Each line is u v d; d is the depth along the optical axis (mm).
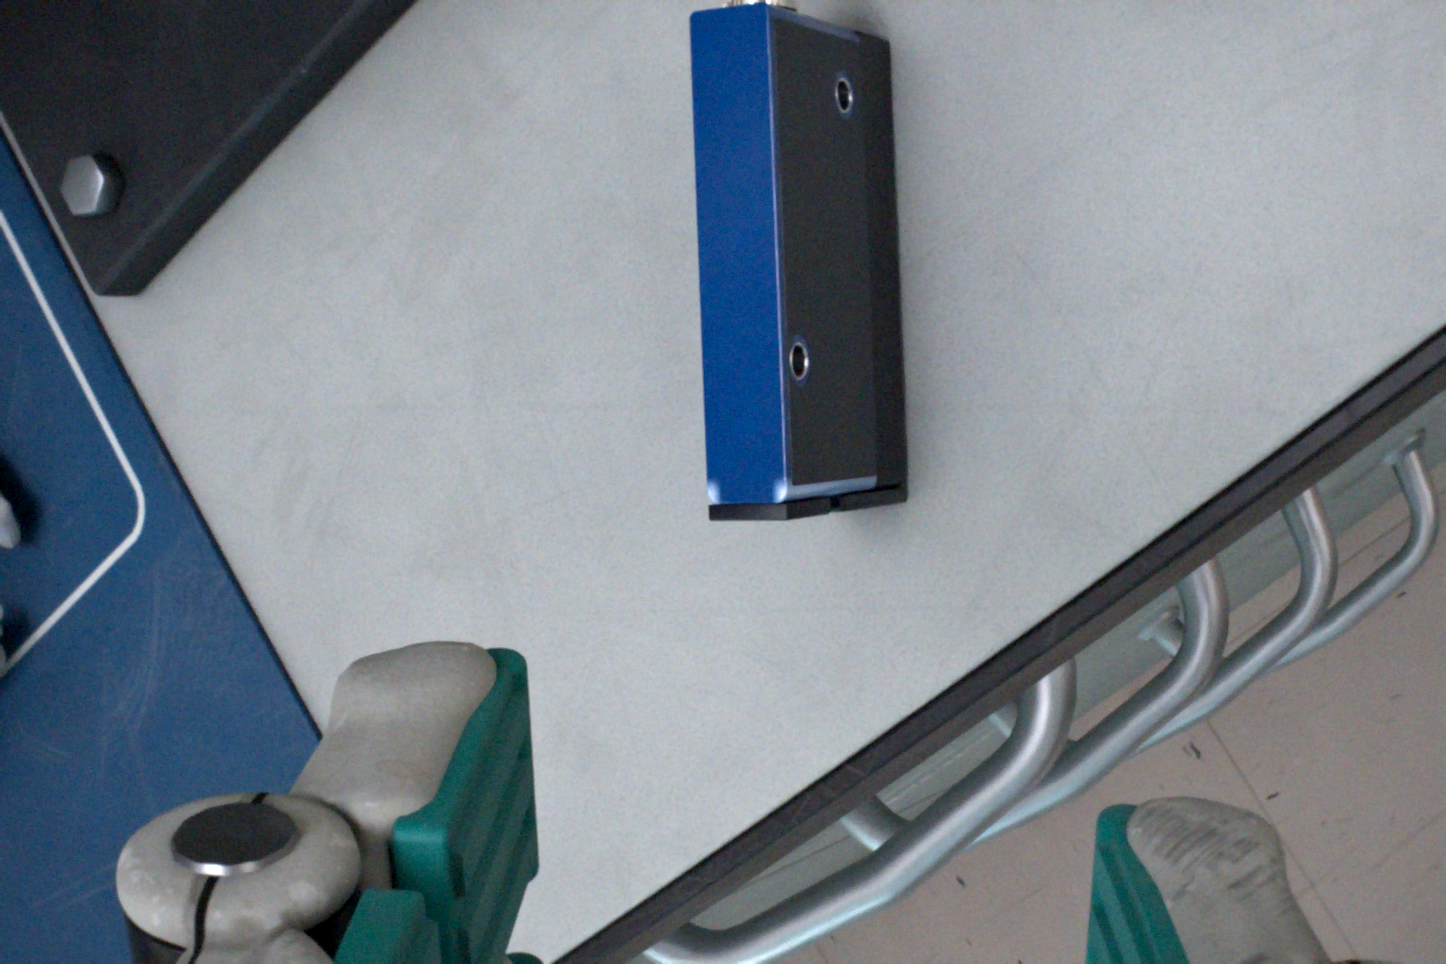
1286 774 1192
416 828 128
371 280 363
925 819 411
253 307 376
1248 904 140
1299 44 283
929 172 311
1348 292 282
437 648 148
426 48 354
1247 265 288
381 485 364
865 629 321
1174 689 499
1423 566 1146
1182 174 292
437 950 122
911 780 831
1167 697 500
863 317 301
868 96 305
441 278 355
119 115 374
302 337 371
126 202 374
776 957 431
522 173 346
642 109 334
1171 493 296
